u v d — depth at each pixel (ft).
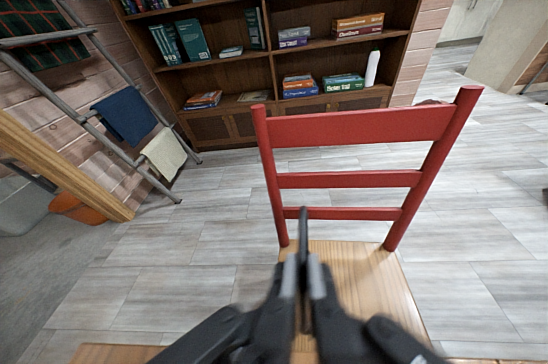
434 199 3.764
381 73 5.002
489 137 4.899
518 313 2.386
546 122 5.032
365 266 1.718
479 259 2.885
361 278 1.651
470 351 2.204
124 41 4.655
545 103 5.628
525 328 2.281
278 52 4.063
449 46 11.425
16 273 3.809
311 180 1.359
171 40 4.148
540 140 4.571
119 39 4.517
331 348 0.179
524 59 5.805
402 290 1.546
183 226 4.113
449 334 2.331
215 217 4.177
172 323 2.811
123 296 3.194
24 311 3.233
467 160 4.413
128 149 4.570
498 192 3.686
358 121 1.039
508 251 2.912
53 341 2.847
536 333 2.239
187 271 3.363
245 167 5.358
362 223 3.591
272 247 3.480
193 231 3.981
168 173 4.465
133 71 4.852
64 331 2.926
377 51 4.154
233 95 5.602
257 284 3.049
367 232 3.446
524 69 5.822
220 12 4.342
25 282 3.634
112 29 4.355
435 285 2.719
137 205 4.697
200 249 3.649
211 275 3.254
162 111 5.814
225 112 5.134
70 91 3.451
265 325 0.206
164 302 3.039
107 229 4.345
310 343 1.384
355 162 4.887
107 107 3.328
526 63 5.762
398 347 0.178
